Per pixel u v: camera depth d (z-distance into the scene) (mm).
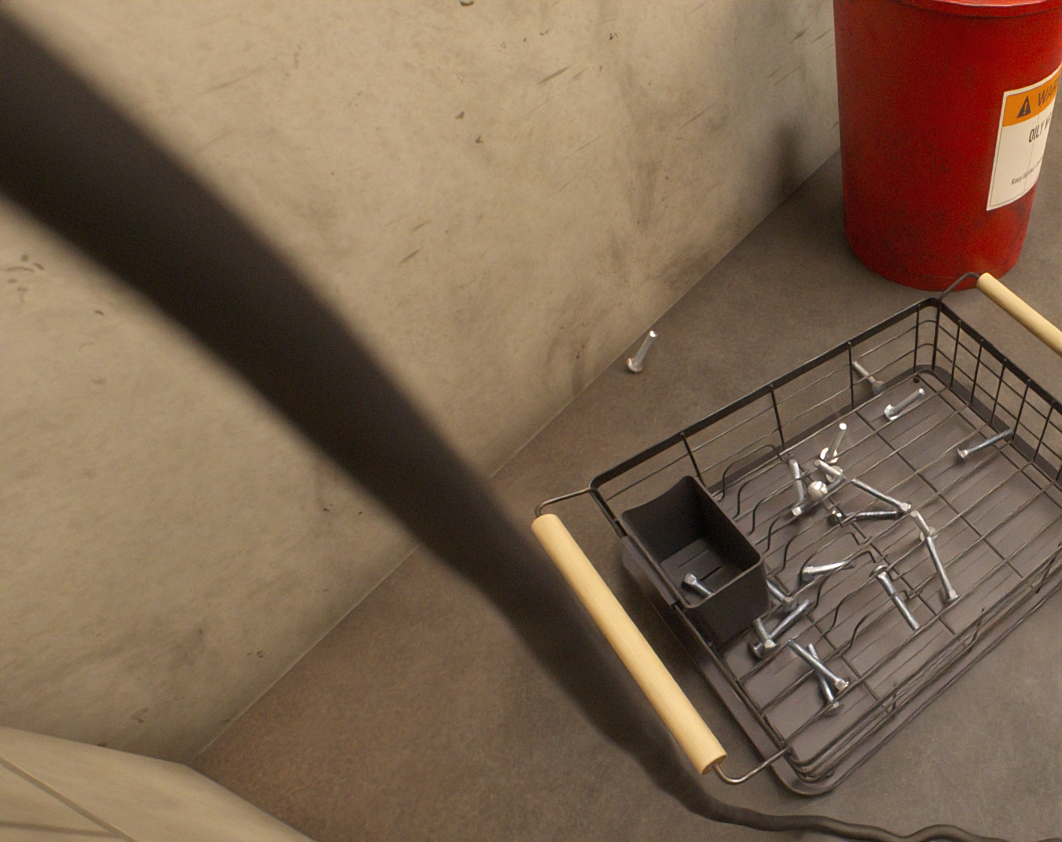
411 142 567
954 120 815
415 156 574
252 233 57
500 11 589
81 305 430
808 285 1017
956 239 962
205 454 523
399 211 580
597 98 714
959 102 797
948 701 712
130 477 487
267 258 58
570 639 134
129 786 491
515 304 724
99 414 458
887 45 762
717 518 664
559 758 642
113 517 487
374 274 582
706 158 905
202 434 516
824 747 541
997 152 866
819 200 1127
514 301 722
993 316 1026
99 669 517
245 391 65
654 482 810
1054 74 844
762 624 700
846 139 916
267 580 604
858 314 997
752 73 921
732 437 857
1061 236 1148
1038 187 1216
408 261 604
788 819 586
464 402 716
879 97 816
